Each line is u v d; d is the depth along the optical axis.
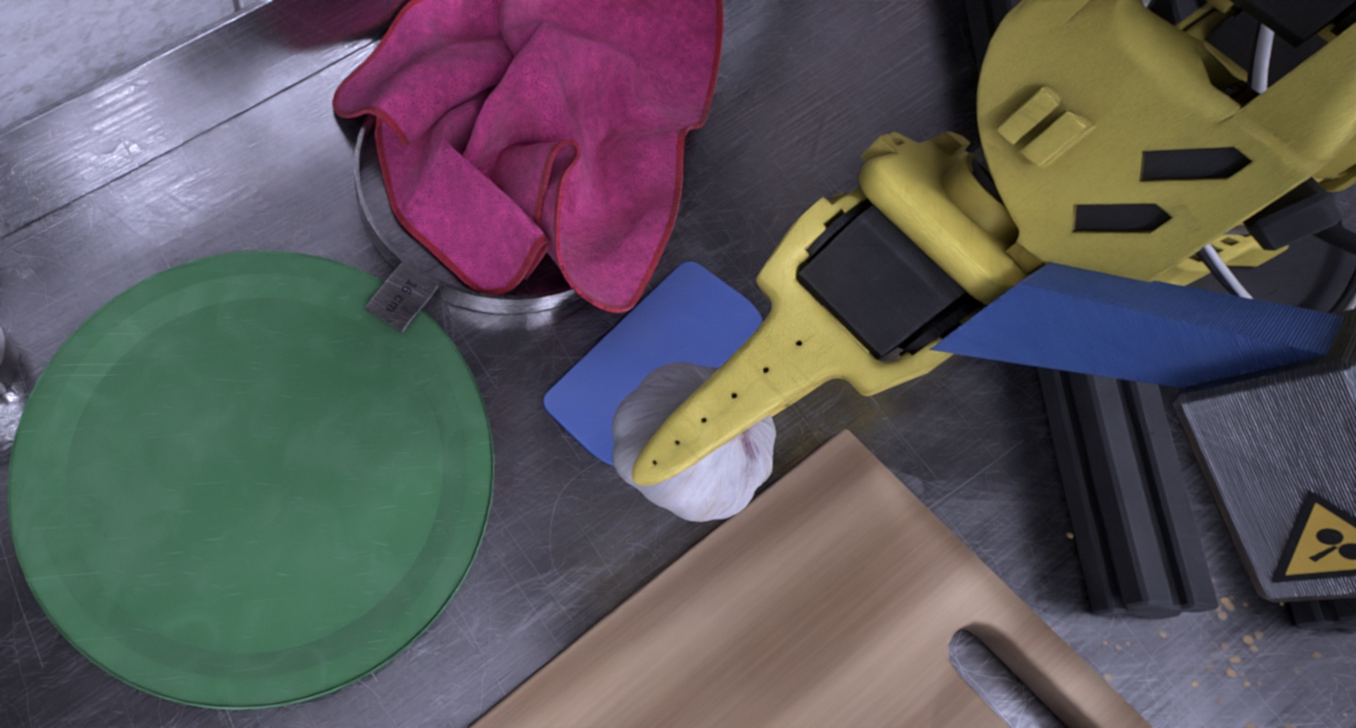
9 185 0.442
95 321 0.438
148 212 0.474
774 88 0.507
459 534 0.404
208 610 0.397
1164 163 0.184
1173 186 0.182
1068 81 0.188
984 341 0.195
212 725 0.385
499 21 0.511
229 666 0.385
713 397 0.234
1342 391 0.153
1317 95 0.167
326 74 0.507
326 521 0.412
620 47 0.513
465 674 0.394
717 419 0.234
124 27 0.438
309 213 0.475
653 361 0.446
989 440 0.436
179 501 0.414
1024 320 0.189
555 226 0.427
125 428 0.426
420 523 0.412
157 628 0.393
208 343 0.442
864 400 0.442
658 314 0.455
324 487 0.417
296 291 0.450
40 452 0.415
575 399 0.438
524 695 0.373
